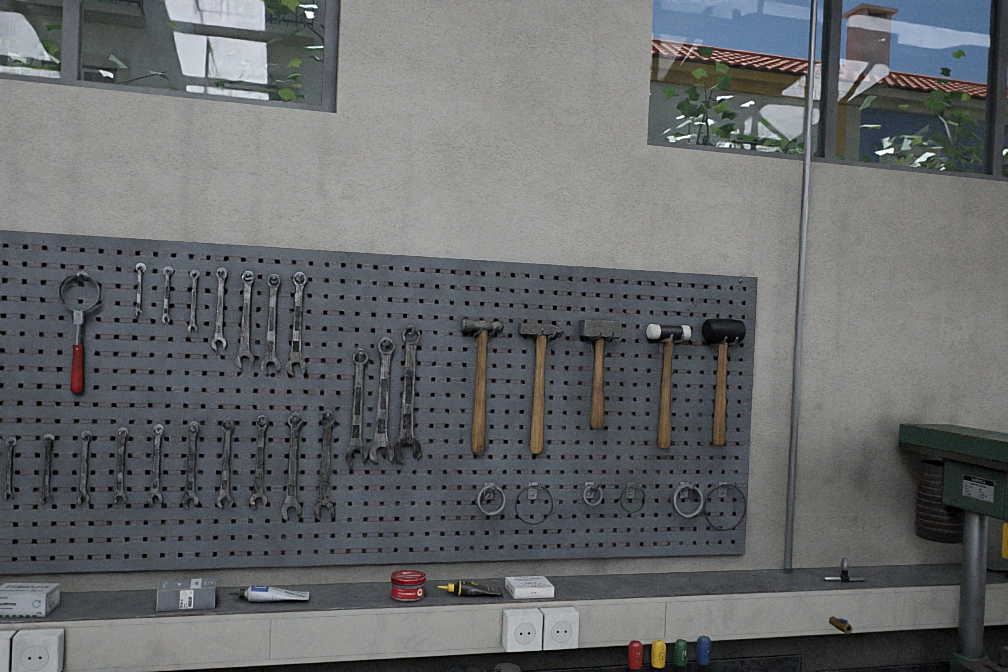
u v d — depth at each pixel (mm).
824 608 2142
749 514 2286
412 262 2025
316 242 1988
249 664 1800
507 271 2083
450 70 2057
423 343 2036
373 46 2010
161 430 1881
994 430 2477
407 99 2033
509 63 2093
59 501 1847
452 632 1906
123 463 1867
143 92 1962
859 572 2308
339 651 1845
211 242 1931
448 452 2057
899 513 2403
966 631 2167
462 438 2065
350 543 2004
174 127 1905
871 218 2358
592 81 2147
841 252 2337
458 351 2058
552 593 1978
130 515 1883
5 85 1820
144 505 1909
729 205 2249
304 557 1979
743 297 2244
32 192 1838
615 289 2154
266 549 1957
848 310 2346
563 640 1924
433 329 2041
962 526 2244
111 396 1868
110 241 1860
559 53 2124
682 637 2048
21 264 1818
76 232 1861
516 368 2095
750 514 2286
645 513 2189
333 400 1987
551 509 2104
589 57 2143
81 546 1860
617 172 2169
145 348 1883
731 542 2274
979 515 2154
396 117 2027
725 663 2263
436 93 2050
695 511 2192
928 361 2415
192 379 1909
